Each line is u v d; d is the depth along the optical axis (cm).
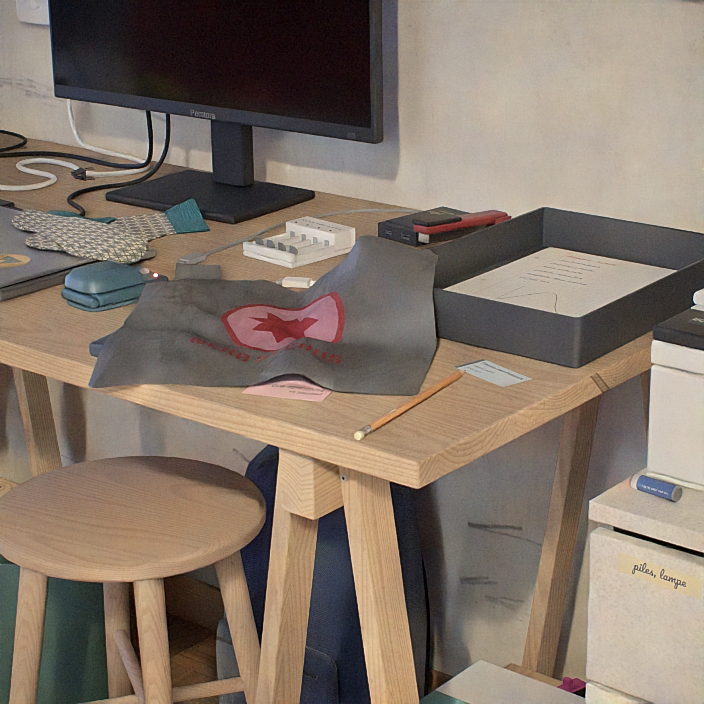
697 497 159.9
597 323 164.2
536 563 229.5
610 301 179.7
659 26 197.6
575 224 198.0
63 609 235.2
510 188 216.5
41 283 189.1
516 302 179.9
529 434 224.7
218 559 194.7
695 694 157.6
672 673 158.7
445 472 146.1
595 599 162.1
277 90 213.4
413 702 162.2
